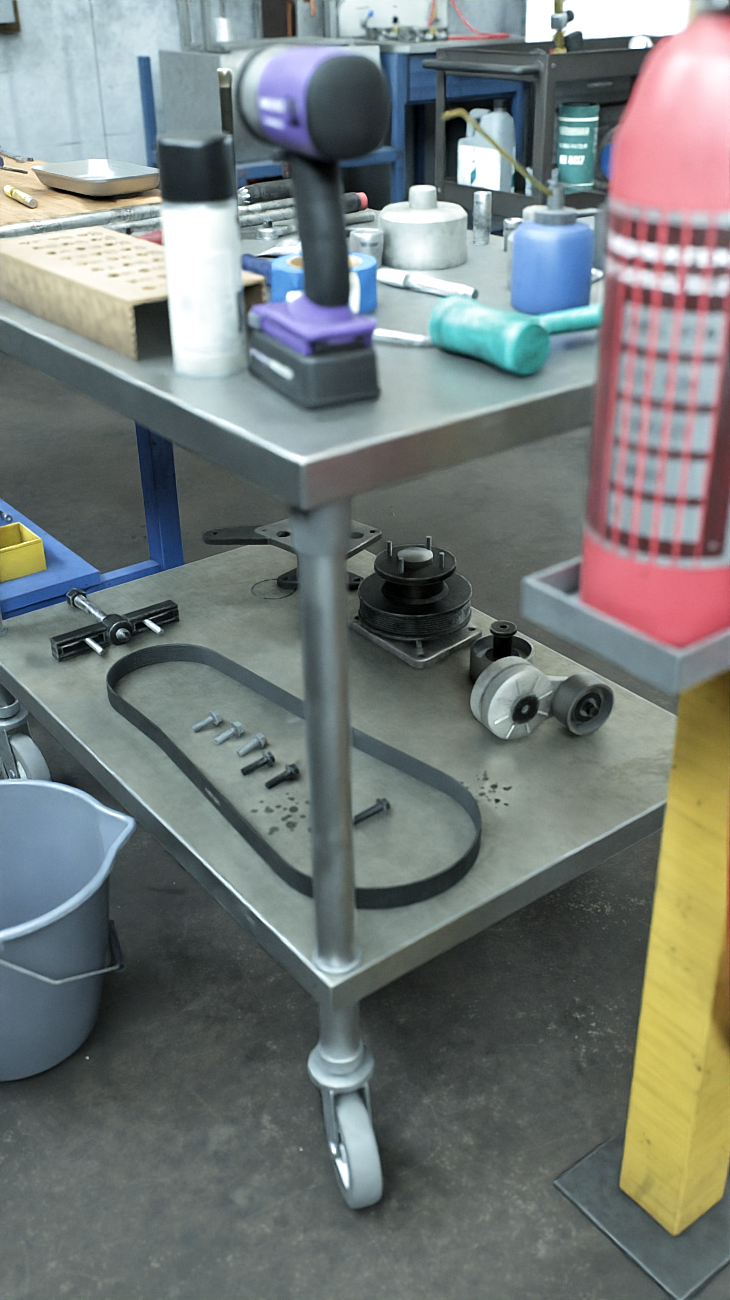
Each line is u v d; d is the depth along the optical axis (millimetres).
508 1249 1300
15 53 4677
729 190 720
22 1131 1441
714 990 1132
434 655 1778
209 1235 1319
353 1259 1293
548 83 3460
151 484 2223
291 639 1854
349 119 905
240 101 990
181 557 2307
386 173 5898
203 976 1658
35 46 4711
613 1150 1397
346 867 1182
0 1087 1498
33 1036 1452
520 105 5236
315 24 5383
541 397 1060
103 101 4948
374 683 1738
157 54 5009
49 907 1646
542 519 2999
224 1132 1436
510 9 5977
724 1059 1202
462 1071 1510
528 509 3055
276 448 953
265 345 1070
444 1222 1329
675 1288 1251
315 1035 1564
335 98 895
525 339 1086
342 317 1011
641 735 1612
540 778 1530
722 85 707
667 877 1134
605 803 1483
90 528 2989
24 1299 1259
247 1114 1458
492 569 2756
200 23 5069
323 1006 1253
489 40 4979
